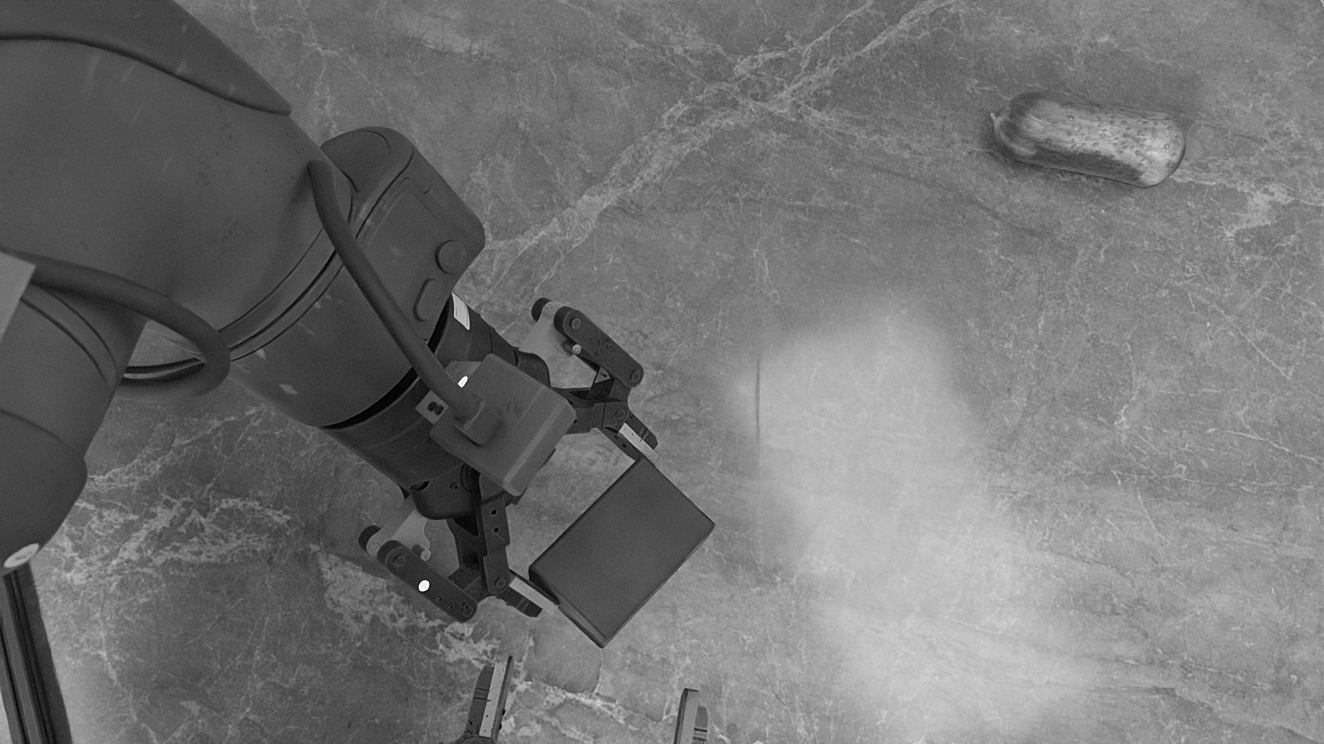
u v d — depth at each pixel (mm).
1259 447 818
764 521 805
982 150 873
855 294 846
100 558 800
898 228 858
